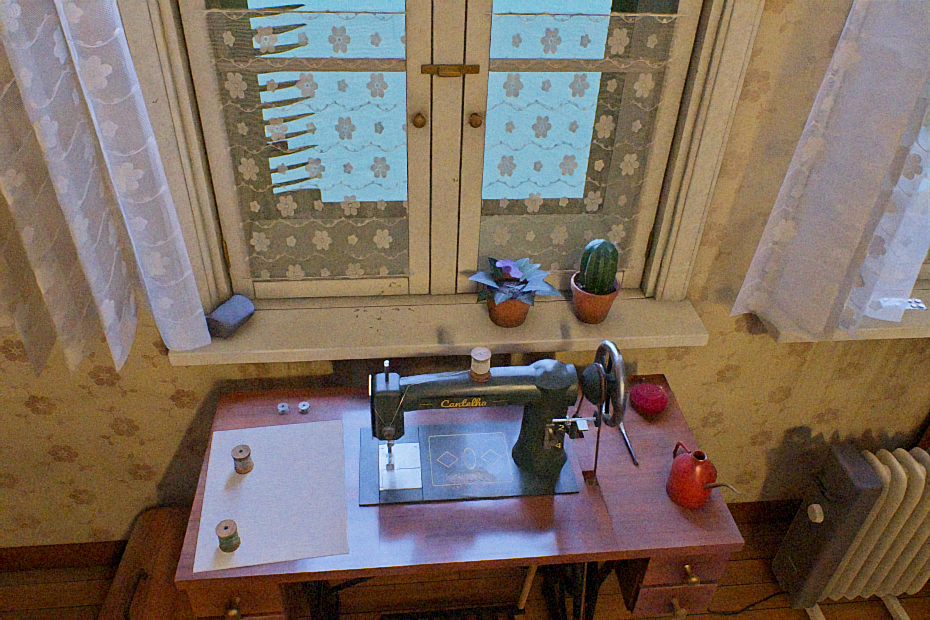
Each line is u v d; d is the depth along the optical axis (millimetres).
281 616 1209
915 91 1097
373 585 1947
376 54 1255
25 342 1189
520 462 1305
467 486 1267
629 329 1506
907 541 1700
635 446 1365
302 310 1519
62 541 1900
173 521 1750
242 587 1148
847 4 1258
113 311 1316
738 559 2052
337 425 1380
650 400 1415
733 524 1229
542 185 1441
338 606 1850
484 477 1285
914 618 1925
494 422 1395
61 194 1089
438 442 1348
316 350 1424
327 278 1535
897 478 1596
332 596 1768
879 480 1568
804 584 1771
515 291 1474
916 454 1653
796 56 1305
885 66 1126
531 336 1476
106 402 1630
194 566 1128
